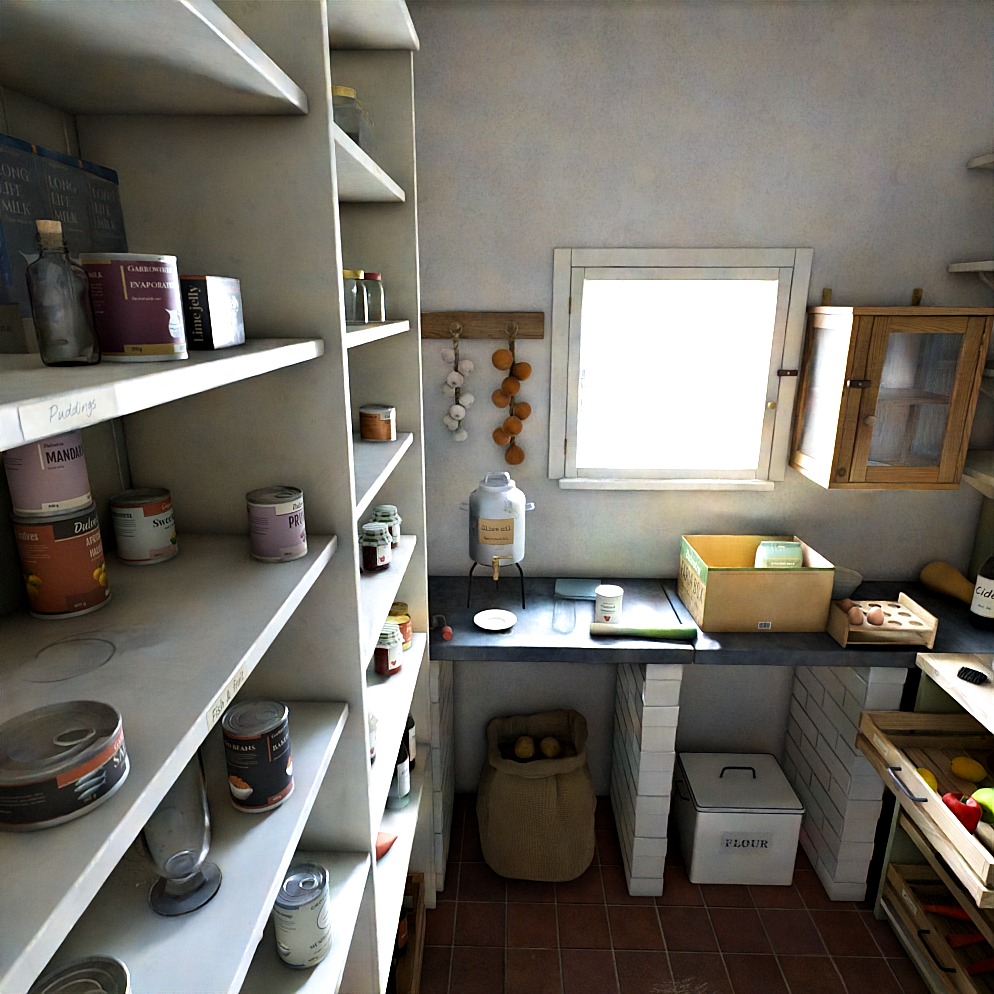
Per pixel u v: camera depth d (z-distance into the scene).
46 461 0.672
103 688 0.585
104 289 0.531
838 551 2.318
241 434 0.931
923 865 2.026
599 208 2.030
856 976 1.928
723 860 2.197
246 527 0.969
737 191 2.009
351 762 1.077
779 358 2.130
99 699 0.569
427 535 2.336
